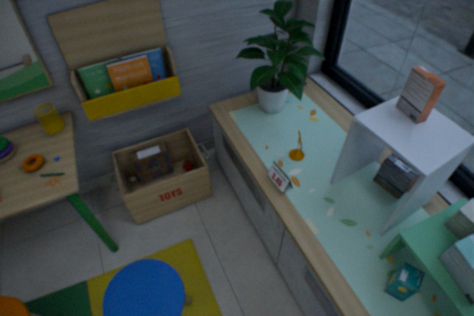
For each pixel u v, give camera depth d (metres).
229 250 1.294
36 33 0.929
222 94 1.488
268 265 1.243
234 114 1.241
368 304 0.712
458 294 0.575
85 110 1.103
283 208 0.918
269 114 1.235
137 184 1.512
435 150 0.668
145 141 1.428
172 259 1.261
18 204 0.863
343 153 0.857
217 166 1.632
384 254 0.767
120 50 1.098
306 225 0.875
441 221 0.701
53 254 1.287
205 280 1.197
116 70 1.087
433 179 0.691
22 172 0.955
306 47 1.055
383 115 0.759
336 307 0.729
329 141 1.116
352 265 0.785
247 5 1.210
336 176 0.947
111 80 1.142
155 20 1.078
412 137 0.700
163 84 1.178
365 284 0.748
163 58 1.200
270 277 1.207
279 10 1.001
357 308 0.707
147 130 1.439
